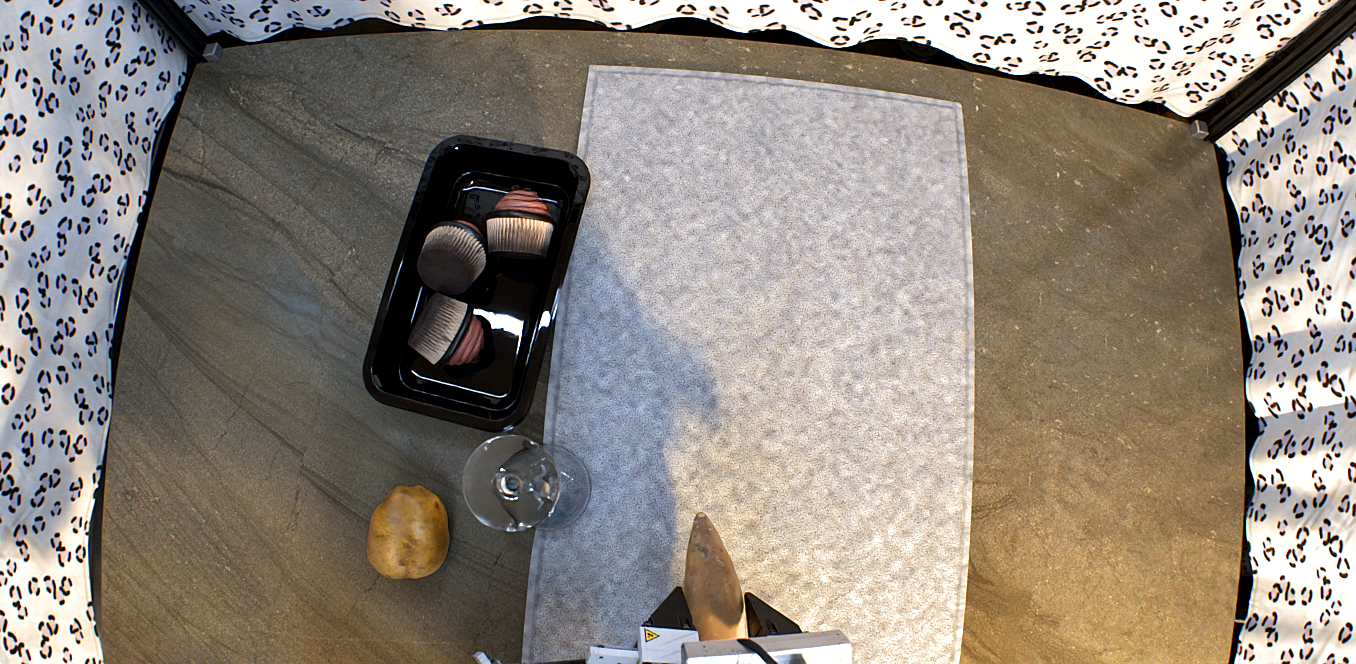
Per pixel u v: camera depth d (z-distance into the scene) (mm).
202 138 749
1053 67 750
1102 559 661
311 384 693
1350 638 455
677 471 676
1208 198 743
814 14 727
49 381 574
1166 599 651
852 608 652
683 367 695
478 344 666
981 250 724
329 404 689
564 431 683
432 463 680
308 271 716
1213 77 671
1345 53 484
